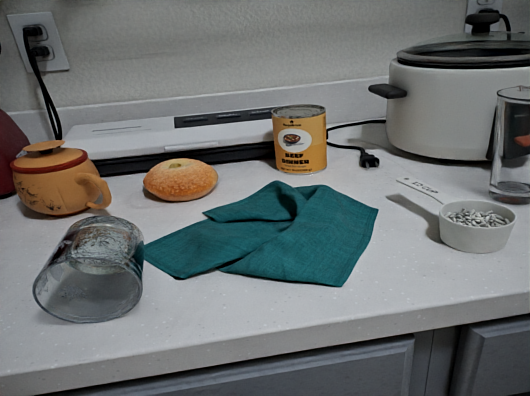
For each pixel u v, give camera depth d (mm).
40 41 786
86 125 800
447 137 643
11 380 351
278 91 886
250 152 744
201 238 491
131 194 659
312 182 654
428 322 397
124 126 776
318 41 869
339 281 418
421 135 666
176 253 490
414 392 488
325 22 853
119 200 641
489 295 394
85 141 713
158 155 722
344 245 475
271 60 873
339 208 512
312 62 888
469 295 395
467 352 441
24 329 394
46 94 750
